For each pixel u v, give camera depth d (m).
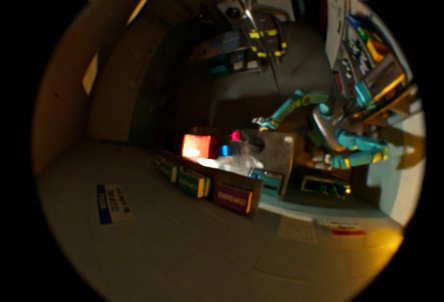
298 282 0.147
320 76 1.554
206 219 0.537
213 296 0.128
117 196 0.441
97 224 0.192
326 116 0.765
